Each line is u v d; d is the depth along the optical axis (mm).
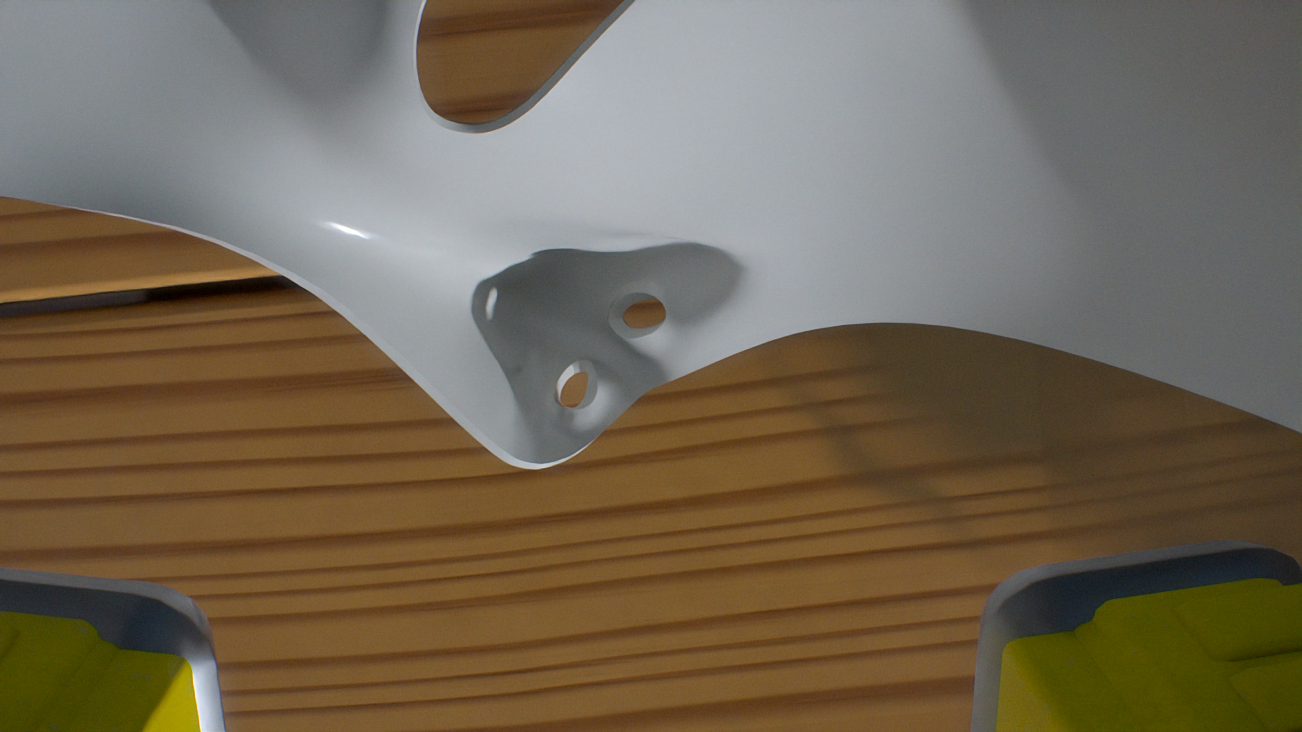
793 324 275
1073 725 131
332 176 254
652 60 243
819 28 242
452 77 286
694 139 253
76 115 248
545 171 251
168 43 246
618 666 297
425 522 294
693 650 296
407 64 237
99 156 249
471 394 272
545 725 298
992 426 291
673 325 278
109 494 294
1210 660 134
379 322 262
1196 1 217
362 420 292
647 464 293
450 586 295
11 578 142
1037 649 138
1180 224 243
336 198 257
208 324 291
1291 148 224
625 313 290
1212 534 293
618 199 259
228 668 297
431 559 295
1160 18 223
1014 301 262
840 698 297
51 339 291
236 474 294
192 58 246
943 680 297
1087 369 290
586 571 295
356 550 295
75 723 132
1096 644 137
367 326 261
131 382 292
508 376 280
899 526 294
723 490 293
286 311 290
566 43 285
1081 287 256
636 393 283
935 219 259
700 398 292
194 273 290
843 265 267
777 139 254
